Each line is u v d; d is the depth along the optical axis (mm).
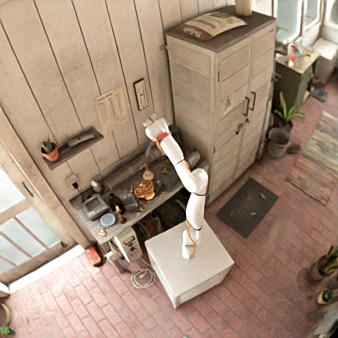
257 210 2245
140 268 2170
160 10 1501
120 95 1684
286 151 2604
